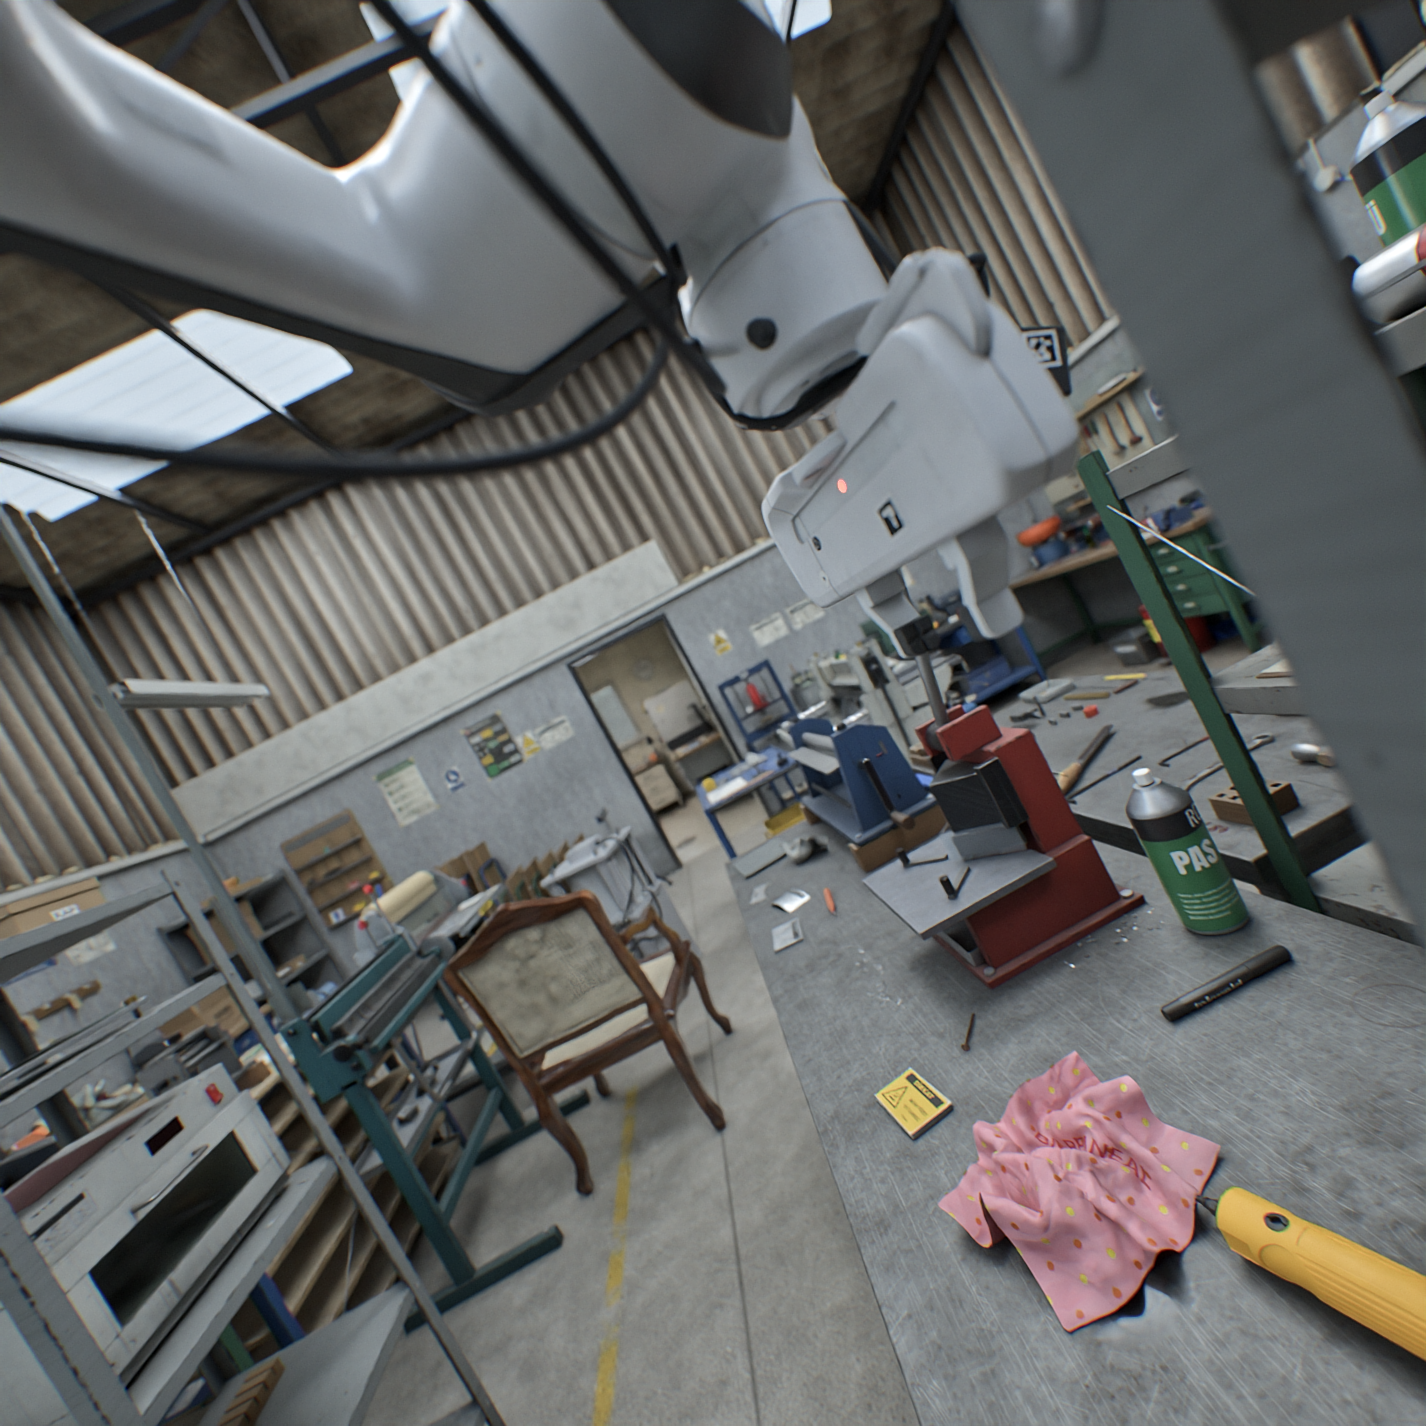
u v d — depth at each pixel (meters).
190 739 5.437
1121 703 1.562
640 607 5.572
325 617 5.455
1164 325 0.115
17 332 3.132
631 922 3.248
